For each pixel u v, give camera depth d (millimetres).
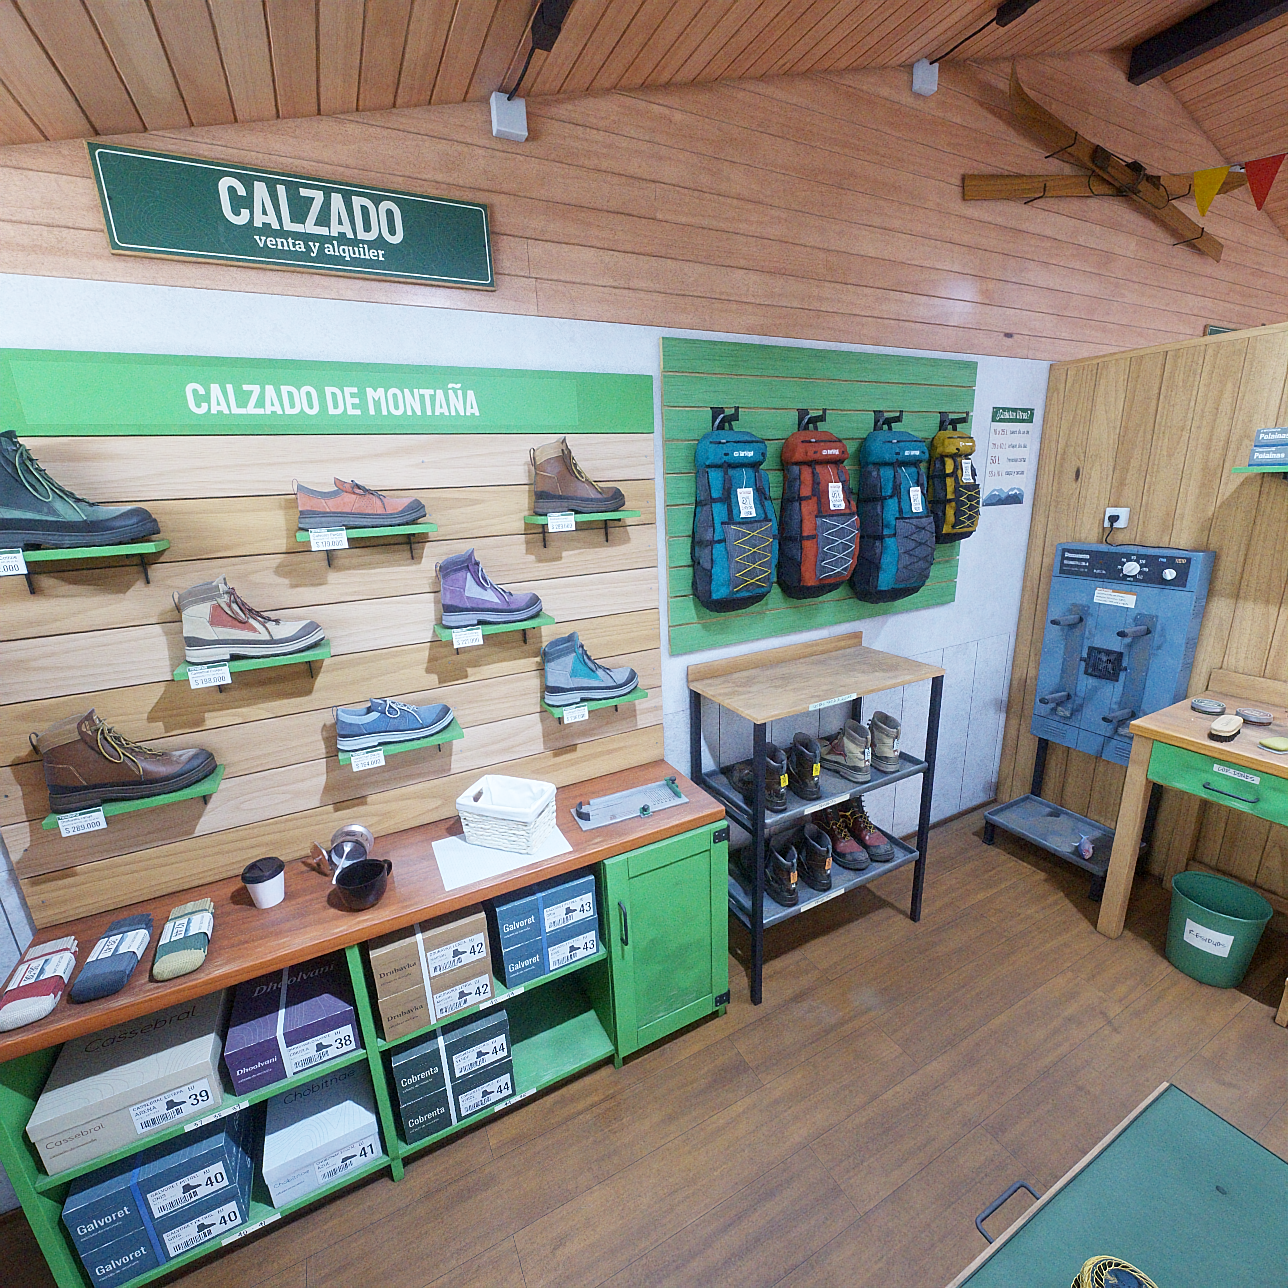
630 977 1756
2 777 1307
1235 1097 1686
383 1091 1495
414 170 1432
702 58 1573
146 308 1267
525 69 1348
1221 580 2262
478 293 1554
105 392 1245
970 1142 1606
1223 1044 1842
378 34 1138
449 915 1531
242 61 1100
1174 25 2362
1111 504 2545
